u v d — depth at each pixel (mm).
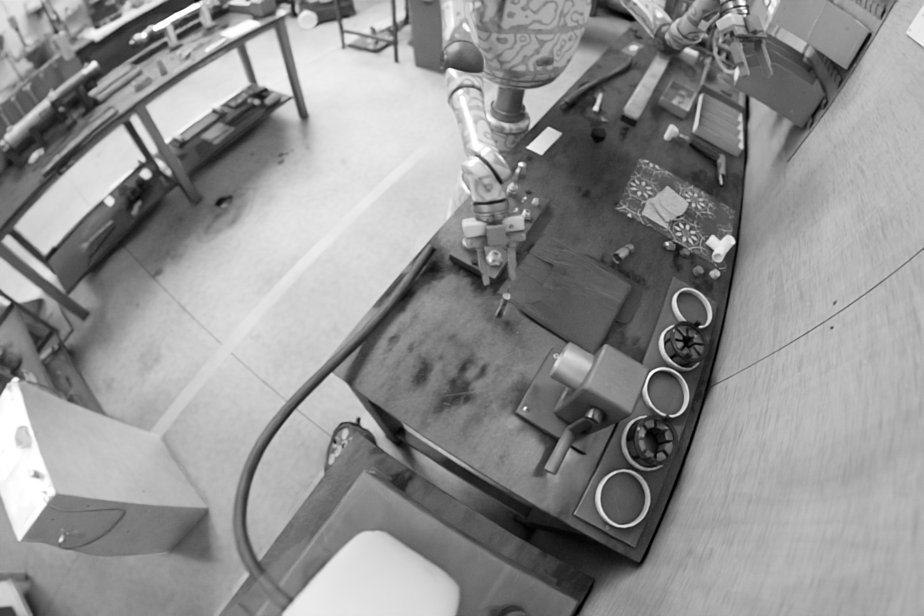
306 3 3441
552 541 1106
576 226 933
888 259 327
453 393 723
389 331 781
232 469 1429
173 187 1971
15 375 1077
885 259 334
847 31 447
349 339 770
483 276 734
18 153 1286
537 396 709
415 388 726
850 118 498
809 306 502
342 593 294
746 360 645
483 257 715
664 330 786
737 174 1101
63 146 1263
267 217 2084
